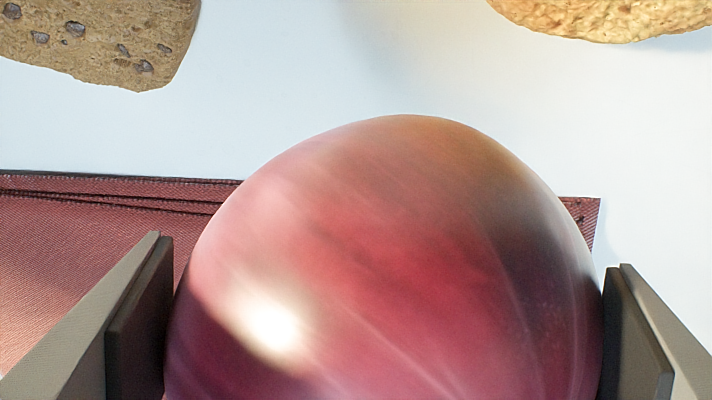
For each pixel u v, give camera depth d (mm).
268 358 126
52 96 280
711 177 263
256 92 266
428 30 242
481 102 256
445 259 126
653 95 246
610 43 237
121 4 234
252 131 277
